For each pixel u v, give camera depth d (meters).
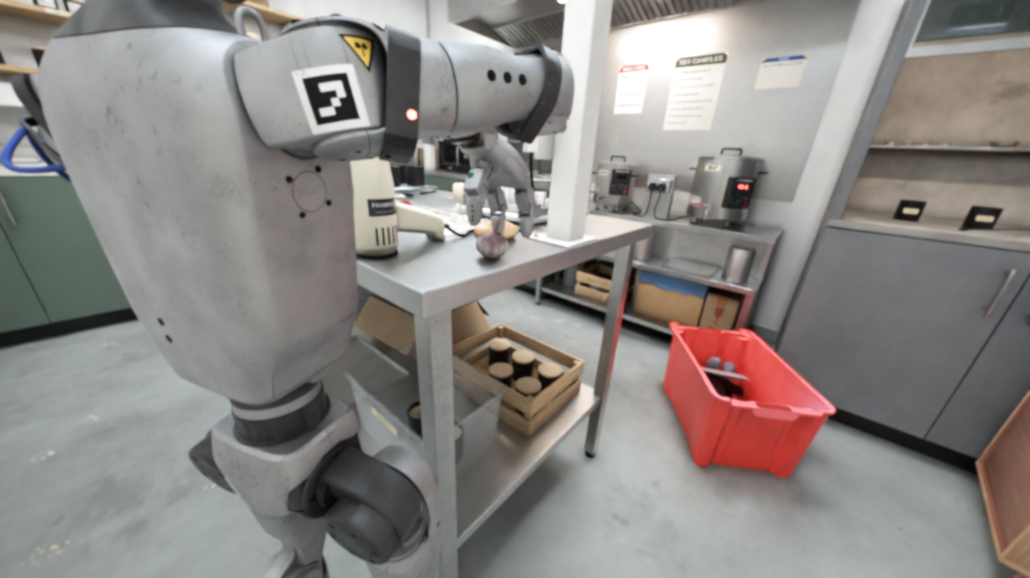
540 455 0.952
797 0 1.774
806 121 1.870
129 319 2.102
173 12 0.213
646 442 1.399
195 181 0.218
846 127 1.780
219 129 0.211
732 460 1.289
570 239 0.698
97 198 0.256
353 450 0.407
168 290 0.273
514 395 1.000
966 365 1.225
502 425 1.051
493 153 0.486
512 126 0.343
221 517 1.028
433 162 3.350
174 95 0.201
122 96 0.209
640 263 2.035
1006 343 1.153
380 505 0.371
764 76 1.934
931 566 1.000
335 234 0.304
